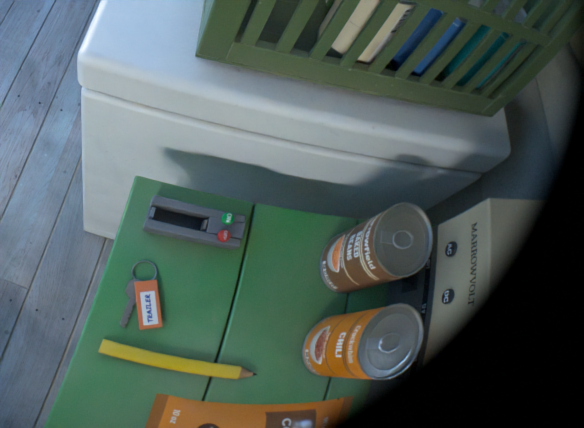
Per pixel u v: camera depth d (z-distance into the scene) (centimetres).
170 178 56.7
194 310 33.3
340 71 36.3
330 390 25.0
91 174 64.5
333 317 29.8
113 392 27.2
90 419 25.0
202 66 40.8
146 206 41.1
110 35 42.8
